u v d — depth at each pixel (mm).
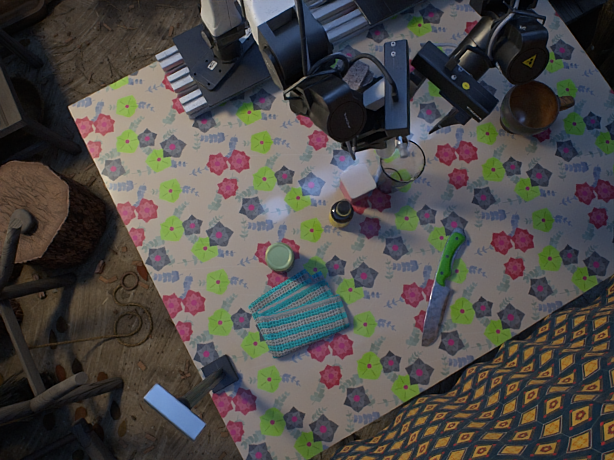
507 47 548
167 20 2019
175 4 2032
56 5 2033
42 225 1541
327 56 515
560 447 520
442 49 1045
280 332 918
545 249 968
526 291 953
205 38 887
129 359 1773
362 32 1052
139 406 1744
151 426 1732
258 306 935
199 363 927
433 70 565
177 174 994
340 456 854
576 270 960
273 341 910
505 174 995
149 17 2022
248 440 903
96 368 1767
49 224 1542
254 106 1021
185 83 987
